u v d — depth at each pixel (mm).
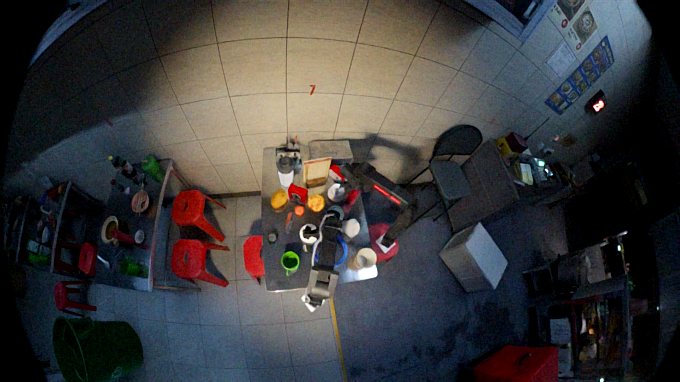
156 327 1073
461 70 855
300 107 1002
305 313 1517
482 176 1641
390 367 1443
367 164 775
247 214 1742
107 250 657
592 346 992
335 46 704
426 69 857
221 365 1140
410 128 1308
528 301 2023
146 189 893
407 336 1595
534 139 1552
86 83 291
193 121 864
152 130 786
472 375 1299
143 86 534
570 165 2324
